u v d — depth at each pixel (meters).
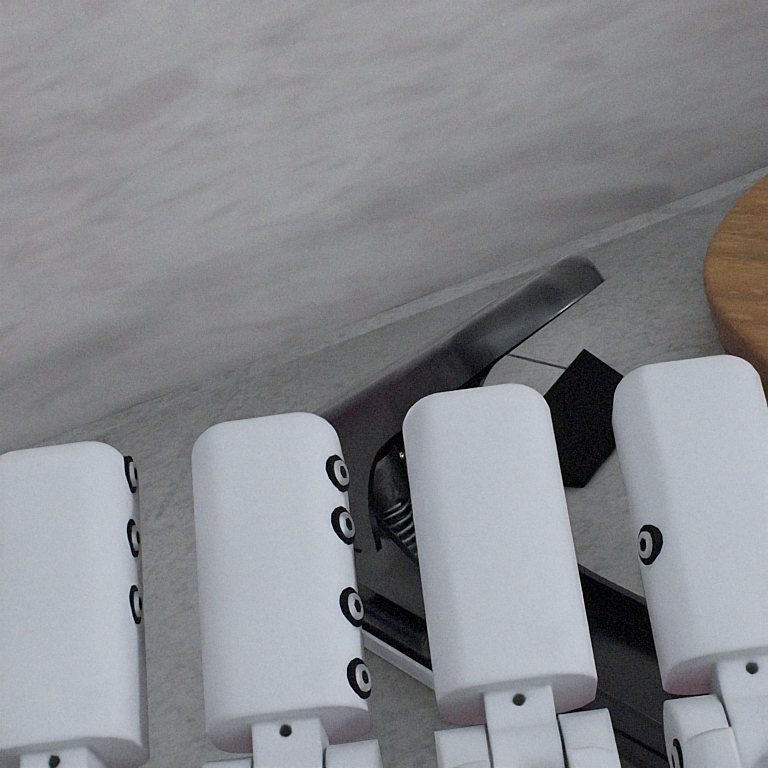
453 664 0.133
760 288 0.335
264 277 0.442
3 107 0.414
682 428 0.142
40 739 0.132
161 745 0.301
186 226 0.433
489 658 0.133
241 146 0.424
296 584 0.137
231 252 0.437
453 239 0.441
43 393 0.452
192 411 0.425
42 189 0.425
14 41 0.407
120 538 0.143
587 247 0.423
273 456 0.143
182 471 0.397
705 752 0.127
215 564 0.139
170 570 0.356
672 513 0.138
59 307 0.440
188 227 0.433
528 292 0.203
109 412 0.456
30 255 0.433
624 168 0.436
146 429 0.426
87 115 0.417
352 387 0.282
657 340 0.365
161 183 0.427
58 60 0.410
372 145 0.427
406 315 0.428
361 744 0.134
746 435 0.141
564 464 0.324
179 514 0.378
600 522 0.311
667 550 0.137
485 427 0.143
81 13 0.405
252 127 0.422
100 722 0.133
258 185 0.429
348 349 0.423
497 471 0.141
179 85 0.415
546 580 0.136
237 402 0.419
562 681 0.134
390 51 0.416
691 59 0.424
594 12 0.416
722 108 0.431
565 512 0.141
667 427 0.142
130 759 0.140
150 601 0.348
